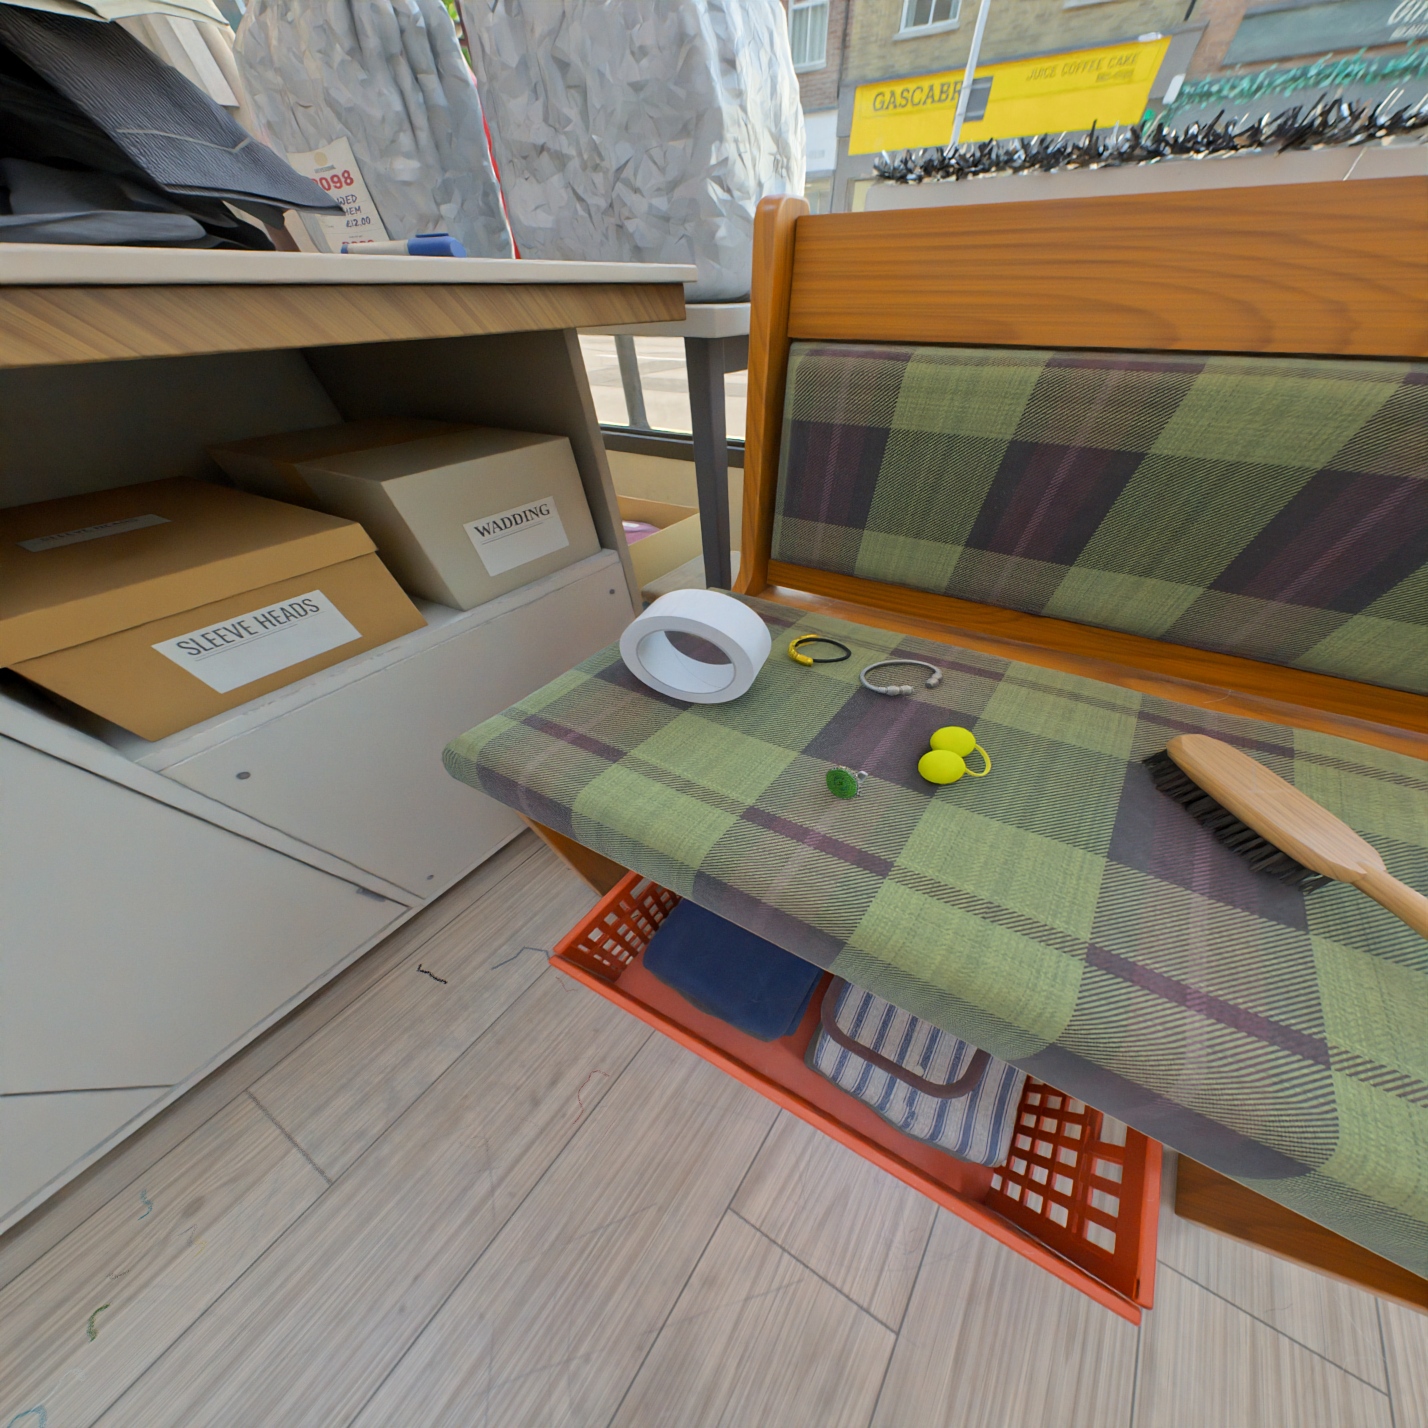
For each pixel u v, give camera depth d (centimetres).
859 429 46.1
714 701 40.7
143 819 39.0
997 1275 48.0
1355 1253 36.7
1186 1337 45.1
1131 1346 44.8
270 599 39.6
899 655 46.3
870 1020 52.9
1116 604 46.7
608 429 128.4
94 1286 48.0
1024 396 38.8
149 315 21.3
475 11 39.0
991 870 29.1
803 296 42.8
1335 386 31.4
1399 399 30.6
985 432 41.8
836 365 43.3
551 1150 55.3
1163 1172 53.5
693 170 40.7
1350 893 28.4
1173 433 36.2
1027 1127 50.2
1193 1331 45.4
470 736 38.3
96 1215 51.7
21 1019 39.2
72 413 53.3
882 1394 42.9
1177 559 42.0
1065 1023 23.3
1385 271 28.9
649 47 35.7
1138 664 52.0
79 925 39.1
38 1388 43.5
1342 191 27.7
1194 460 36.7
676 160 40.2
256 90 50.0
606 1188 52.9
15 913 35.7
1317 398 32.0
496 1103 58.5
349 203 53.8
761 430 50.1
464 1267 48.7
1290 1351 44.5
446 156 50.3
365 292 26.3
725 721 40.0
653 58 36.1
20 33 20.0
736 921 32.5
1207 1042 22.6
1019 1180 46.7
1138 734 37.8
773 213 37.9
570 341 46.4
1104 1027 22.9
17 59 22.2
